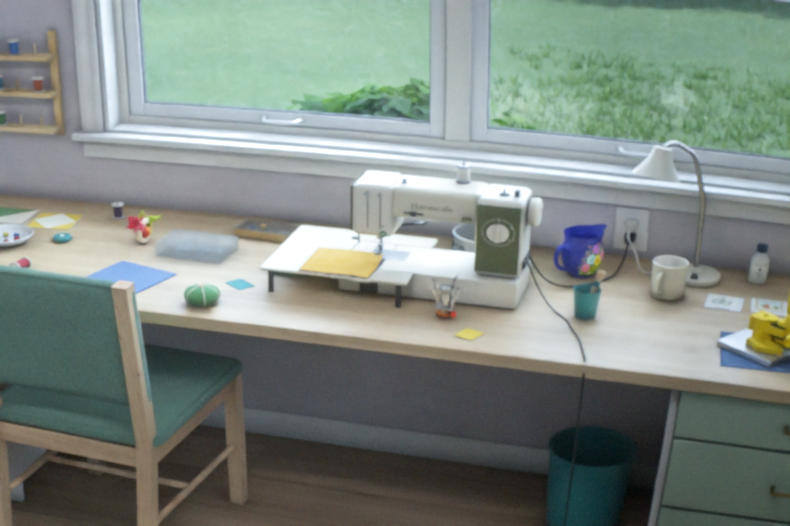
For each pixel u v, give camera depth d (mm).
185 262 3452
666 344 2895
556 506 3436
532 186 3367
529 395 3675
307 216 3673
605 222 3348
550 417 3682
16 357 3194
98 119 3758
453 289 3049
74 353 3104
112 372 3089
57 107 3776
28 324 3112
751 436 2772
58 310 3039
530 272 3293
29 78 3786
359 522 3603
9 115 3871
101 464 3891
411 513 3627
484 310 3103
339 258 3235
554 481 3411
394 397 3845
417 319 3077
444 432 3837
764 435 2758
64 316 3042
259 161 3632
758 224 3183
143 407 3106
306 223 3664
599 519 3395
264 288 3278
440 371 3747
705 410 2788
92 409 3287
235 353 3978
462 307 3124
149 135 3728
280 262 3237
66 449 3304
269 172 3651
